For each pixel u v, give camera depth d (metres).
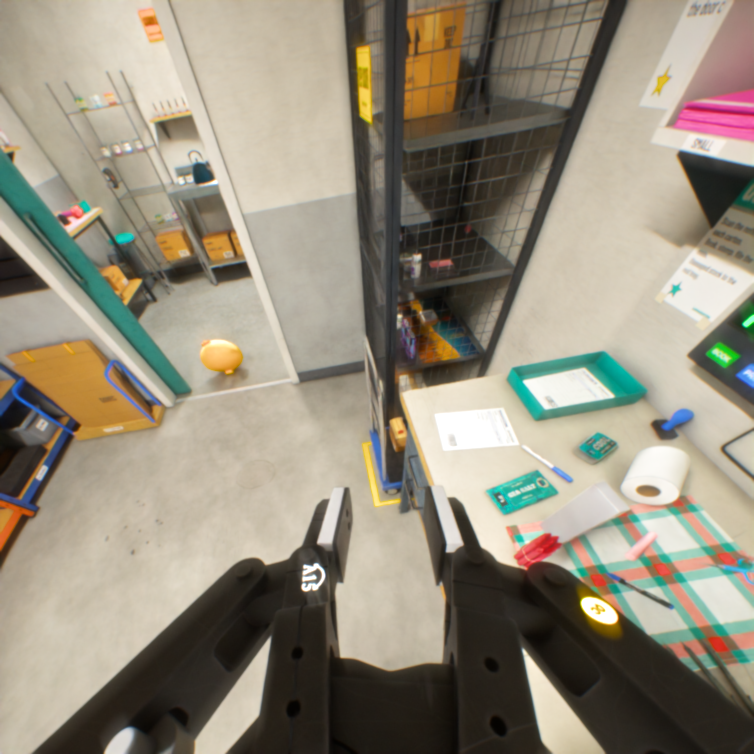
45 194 2.840
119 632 1.431
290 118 1.195
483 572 0.070
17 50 2.428
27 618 1.522
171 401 2.369
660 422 0.686
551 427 0.736
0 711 1.297
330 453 1.920
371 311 1.654
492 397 0.817
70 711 1.267
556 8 0.801
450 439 0.748
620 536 0.568
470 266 1.191
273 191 1.376
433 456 0.726
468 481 0.675
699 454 0.648
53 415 2.304
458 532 0.085
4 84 2.553
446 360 1.497
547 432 0.728
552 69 0.846
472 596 0.064
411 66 0.903
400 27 0.639
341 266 1.692
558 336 1.032
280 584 0.078
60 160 2.965
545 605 0.064
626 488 0.596
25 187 1.335
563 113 0.806
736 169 0.491
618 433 0.703
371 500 1.688
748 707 0.412
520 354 1.263
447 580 0.082
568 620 0.058
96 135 2.800
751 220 0.516
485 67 0.806
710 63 0.398
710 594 0.498
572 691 0.062
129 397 2.019
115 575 1.603
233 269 3.901
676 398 0.682
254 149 1.253
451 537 0.083
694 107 0.415
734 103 0.385
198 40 1.016
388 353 1.375
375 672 0.054
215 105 1.140
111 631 1.437
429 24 0.844
